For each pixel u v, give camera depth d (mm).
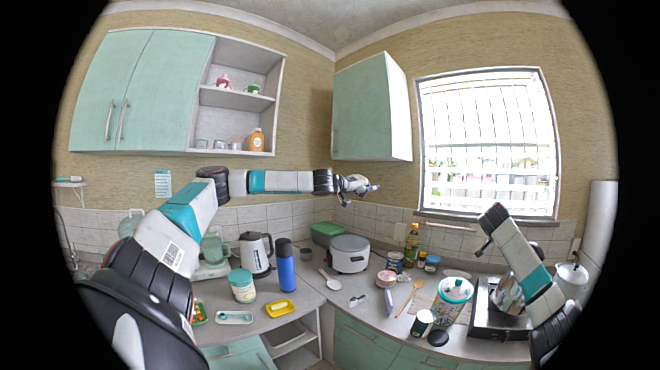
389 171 1021
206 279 512
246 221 882
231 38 498
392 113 703
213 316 318
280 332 587
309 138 1221
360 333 428
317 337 600
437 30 668
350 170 1259
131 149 262
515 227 169
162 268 74
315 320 601
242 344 301
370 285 644
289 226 1105
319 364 595
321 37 1075
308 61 1167
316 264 844
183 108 419
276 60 760
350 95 866
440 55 703
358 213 1197
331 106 1375
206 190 252
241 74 797
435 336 269
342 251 743
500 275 431
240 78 798
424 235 832
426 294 512
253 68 802
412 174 908
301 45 1100
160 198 508
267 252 929
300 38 1049
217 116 732
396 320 400
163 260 83
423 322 294
